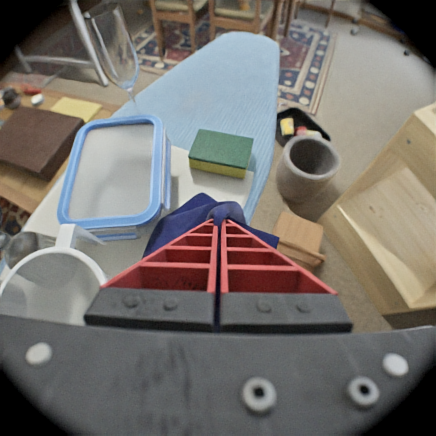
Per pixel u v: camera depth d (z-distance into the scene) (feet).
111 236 1.002
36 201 2.670
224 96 1.586
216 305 0.615
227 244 0.382
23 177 2.813
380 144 5.143
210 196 1.233
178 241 0.361
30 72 6.823
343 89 5.995
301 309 0.218
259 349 0.168
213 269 0.283
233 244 0.382
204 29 7.433
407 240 3.411
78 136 1.137
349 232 3.583
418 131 1.957
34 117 2.976
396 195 3.759
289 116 5.374
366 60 6.700
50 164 2.683
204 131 1.311
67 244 0.708
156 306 0.222
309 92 5.884
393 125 5.422
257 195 1.254
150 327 0.213
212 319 0.214
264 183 1.299
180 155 1.366
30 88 3.671
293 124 5.387
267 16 5.250
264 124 1.465
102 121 1.175
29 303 0.745
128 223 0.927
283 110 5.235
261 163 1.334
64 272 0.837
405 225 3.520
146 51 6.895
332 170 3.655
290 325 0.207
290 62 6.490
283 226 3.696
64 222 0.932
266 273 0.289
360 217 3.597
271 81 1.655
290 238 3.608
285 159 3.762
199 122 1.481
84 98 3.431
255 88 1.620
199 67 1.744
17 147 2.743
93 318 0.212
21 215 4.486
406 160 2.213
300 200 4.286
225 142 1.271
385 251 3.348
